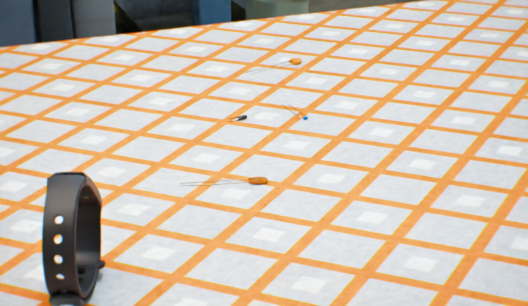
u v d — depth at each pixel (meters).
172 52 0.894
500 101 0.764
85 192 0.521
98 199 0.533
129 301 0.517
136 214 0.607
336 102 0.771
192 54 0.888
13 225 0.598
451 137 0.703
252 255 0.558
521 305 0.504
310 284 0.528
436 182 0.637
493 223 0.585
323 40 0.916
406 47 0.891
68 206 0.488
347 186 0.635
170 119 0.747
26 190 0.641
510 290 0.518
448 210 0.601
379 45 0.898
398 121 0.732
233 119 0.744
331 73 0.832
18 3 1.158
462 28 0.939
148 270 0.545
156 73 0.843
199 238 0.577
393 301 0.511
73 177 0.499
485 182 0.635
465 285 0.523
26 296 0.524
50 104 0.782
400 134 0.710
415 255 0.553
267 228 0.586
